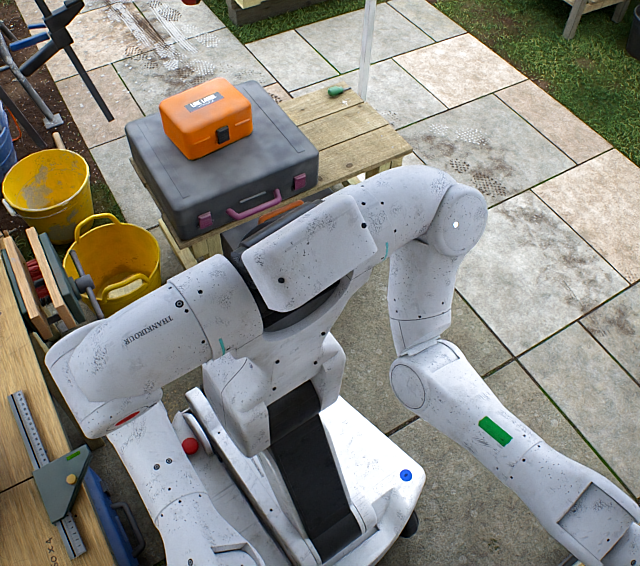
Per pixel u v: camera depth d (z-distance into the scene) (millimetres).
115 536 1510
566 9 3382
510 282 2194
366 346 2025
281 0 3183
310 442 1101
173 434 840
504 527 1674
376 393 1922
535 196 2459
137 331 591
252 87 1892
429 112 2767
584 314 2114
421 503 1714
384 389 1931
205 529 725
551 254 2277
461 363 876
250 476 1316
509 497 1726
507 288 2178
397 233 710
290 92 2837
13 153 2365
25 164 2200
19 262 1142
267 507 1276
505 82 2925
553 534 703
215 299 614
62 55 3003
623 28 3282
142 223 2330
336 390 1041
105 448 1791
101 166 2516
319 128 1988
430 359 874
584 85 2937
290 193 1778
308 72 2932
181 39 3088
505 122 2740
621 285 2195
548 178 2529
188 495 764
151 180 1707
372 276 2199
